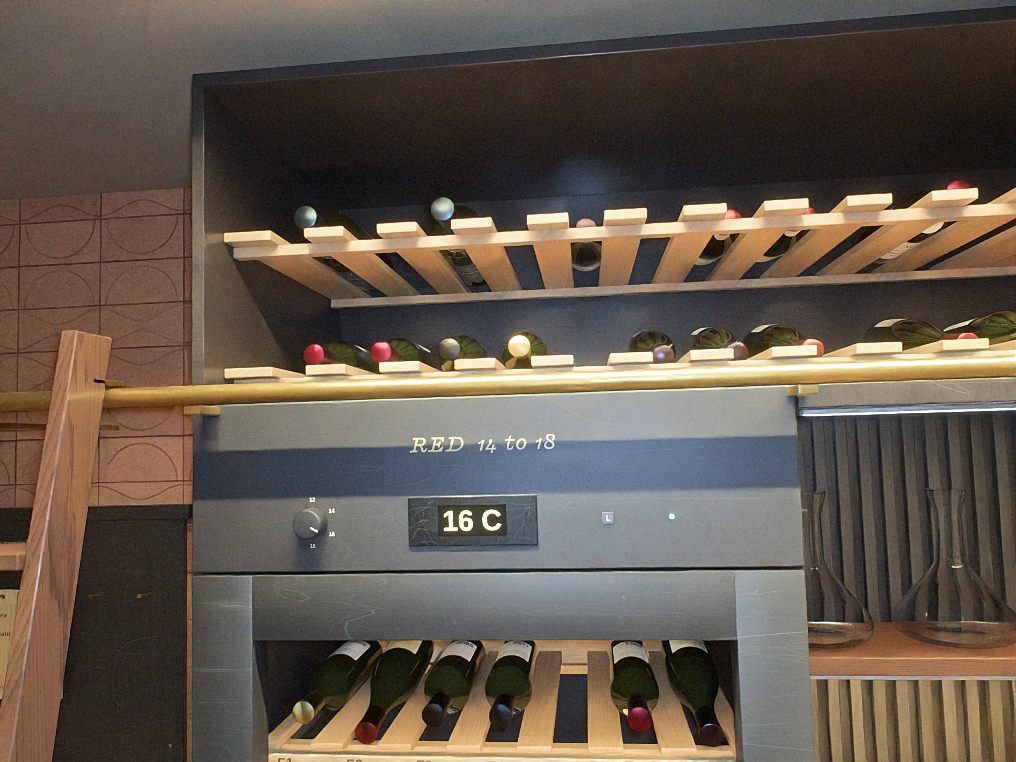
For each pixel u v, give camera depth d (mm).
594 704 1175
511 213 1582
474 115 1169
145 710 1599
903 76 1080
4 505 1682
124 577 1624
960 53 1018
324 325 1505
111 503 1655
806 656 911
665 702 1175
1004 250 1281
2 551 852
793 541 925
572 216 1567
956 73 1076
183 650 1600
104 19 1019
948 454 1446
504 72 1035
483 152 1321
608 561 947
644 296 1540
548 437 966
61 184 1643
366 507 985
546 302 1561
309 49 1111
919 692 1420
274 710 1155
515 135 1251
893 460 1468
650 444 951
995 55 1026
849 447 1478
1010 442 1447
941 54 1019
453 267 1336
